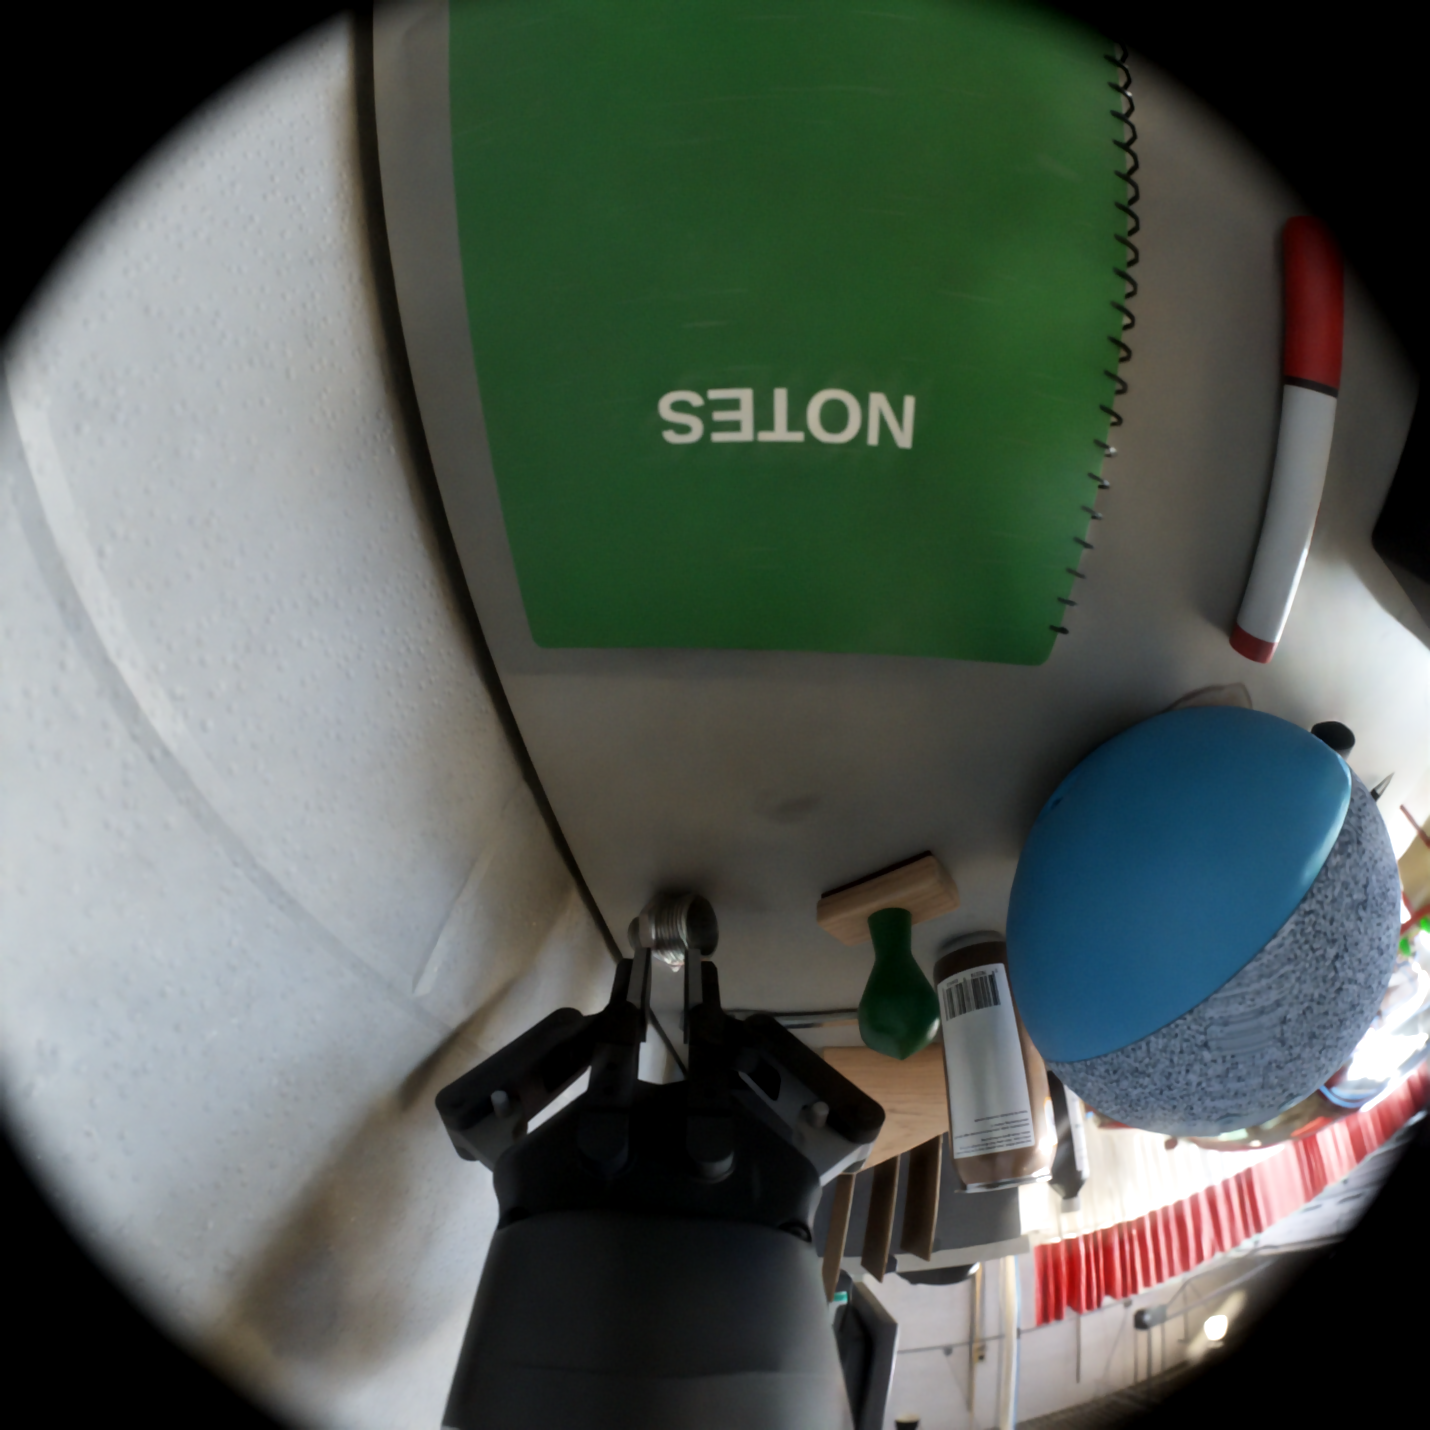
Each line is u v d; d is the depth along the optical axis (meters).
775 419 0.088
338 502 0.090
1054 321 0.061
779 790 0.173
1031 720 0.139
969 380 0.075
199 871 0.058
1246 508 0.077
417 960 0.122
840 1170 0.097
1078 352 0.064
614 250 0.066
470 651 0.155
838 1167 0.095
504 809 0.181
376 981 0.105
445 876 0.141
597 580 0.117
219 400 0.051
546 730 0.169
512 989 0.175
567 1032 0.133
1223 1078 0.052
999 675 0.131
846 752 0.158
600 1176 0.084
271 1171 0.053
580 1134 0.090
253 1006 0.065
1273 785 0.064
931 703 0.141
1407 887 0.790
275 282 0.051
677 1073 0.501
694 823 0.191
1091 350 0.063
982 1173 0.134
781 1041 0.135
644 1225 0.057
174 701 0.055
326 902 0.091
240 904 0.067
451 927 0.142
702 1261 0.051
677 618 0.122
